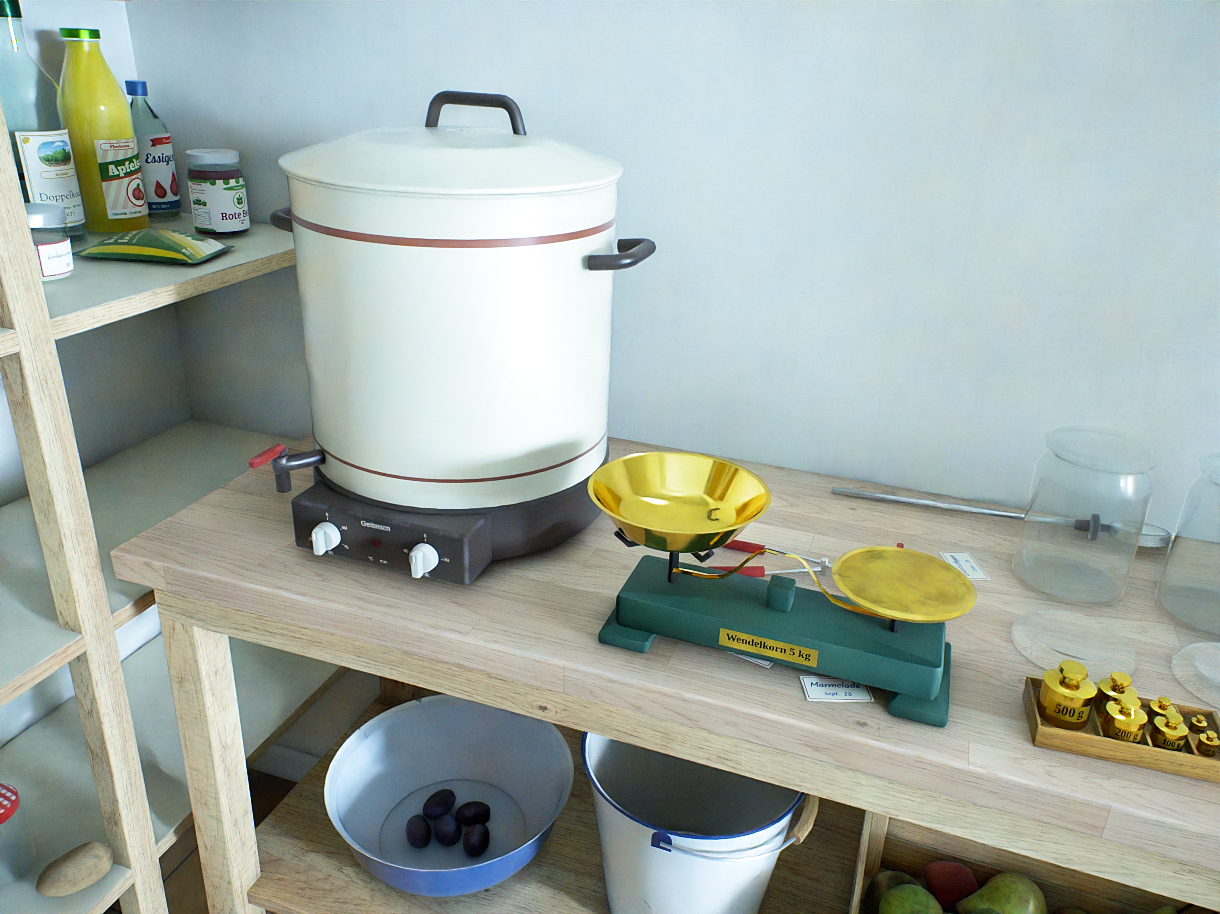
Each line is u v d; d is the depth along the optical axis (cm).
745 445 132.9
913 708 83.5
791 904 130.0
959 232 113.5
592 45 119.8
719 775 135.2
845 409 126.2
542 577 103.2
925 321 118.6
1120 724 79.6
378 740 143.4
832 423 127.5
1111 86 103.3
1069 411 116.9
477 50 125.0
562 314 96.7
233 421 163.2
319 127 136.9
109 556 123.2
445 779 147.6
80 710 113.4
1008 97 106.8
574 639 93.0
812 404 127.4
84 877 117.3
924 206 113.8
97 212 130.4
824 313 122.4
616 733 94.5
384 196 87.7
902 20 107.5
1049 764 79.8
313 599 97.9
